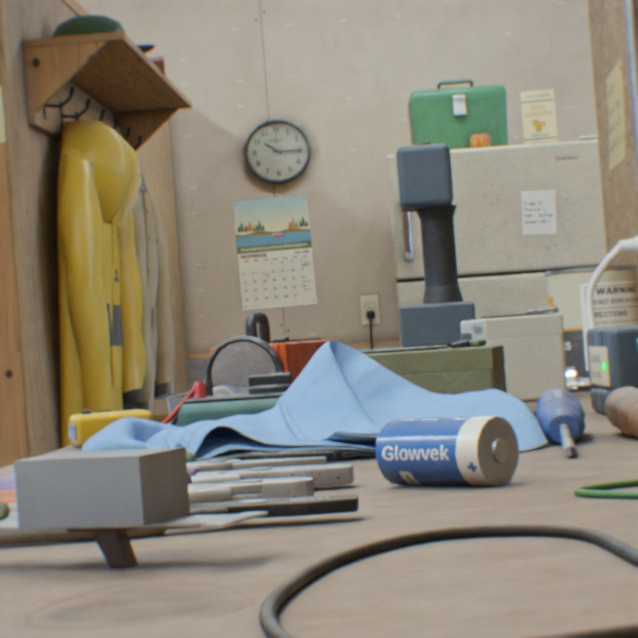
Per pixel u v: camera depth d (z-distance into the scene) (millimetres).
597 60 2792
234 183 6331
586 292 1863
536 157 5516
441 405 1060
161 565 566
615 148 2600
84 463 557
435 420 782
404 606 446
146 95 4808
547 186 5513
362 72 6303
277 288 6318
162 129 6147
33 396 3784
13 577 561
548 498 698
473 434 758
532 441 977
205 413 1201
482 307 5524
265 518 695
